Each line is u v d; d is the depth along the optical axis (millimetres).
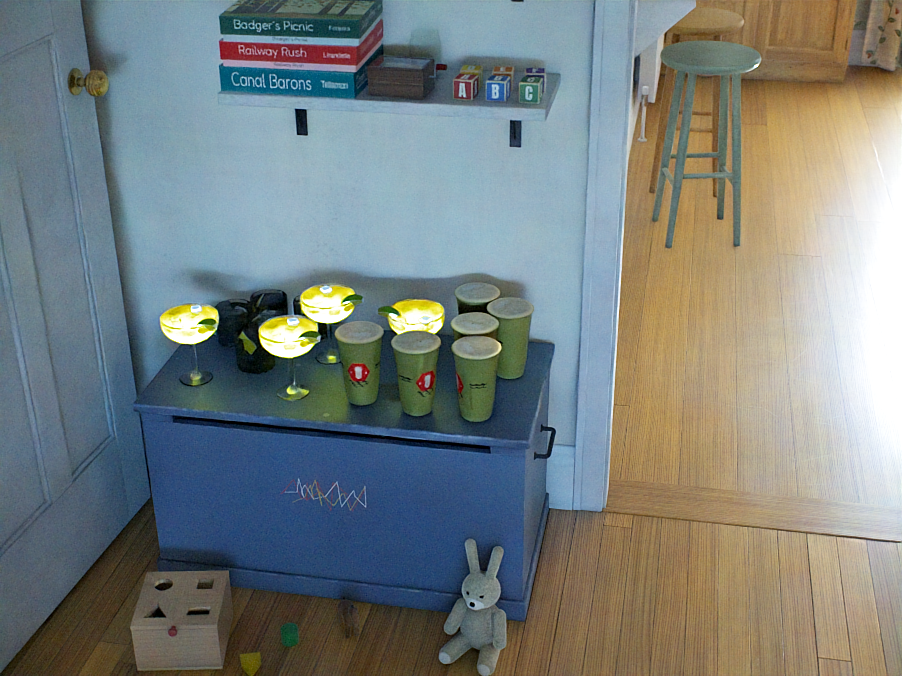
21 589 2577
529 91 2374
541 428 2743
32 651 2608
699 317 3908
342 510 2639
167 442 2645
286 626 2618
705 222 4569
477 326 2545
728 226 4535
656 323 3875
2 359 2438
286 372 2710
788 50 6021
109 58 2737
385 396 2617
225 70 2454
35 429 2563
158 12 2668
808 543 2902
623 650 2594
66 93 2517
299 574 2742
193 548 2765
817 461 3199
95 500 2822
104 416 2840
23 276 2452
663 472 3162
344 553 2690
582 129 2608
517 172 2678
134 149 2827
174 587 2606
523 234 2741
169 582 2634
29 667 2567
